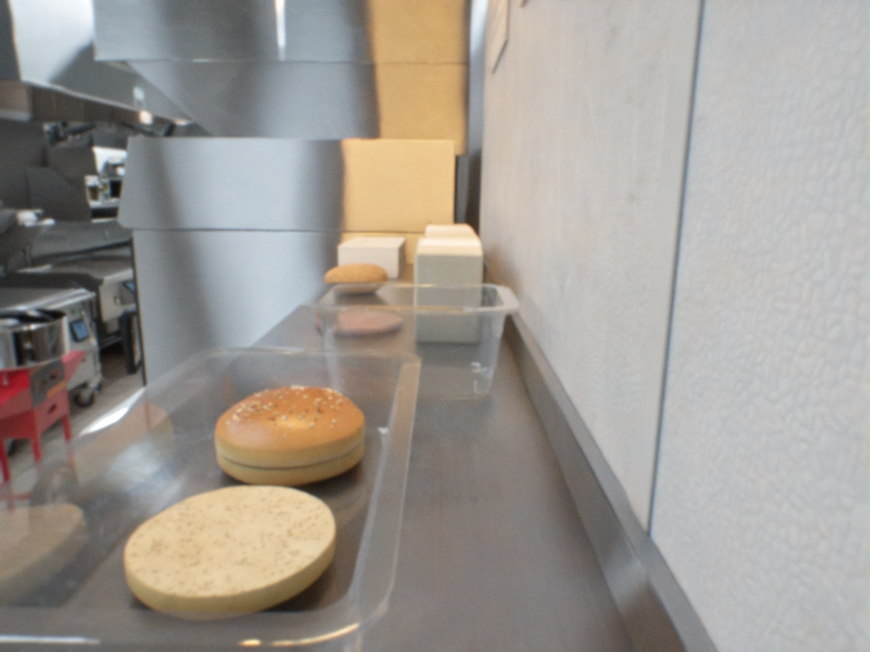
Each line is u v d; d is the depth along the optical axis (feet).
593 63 1.339
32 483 10.919
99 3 7.586
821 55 0.528
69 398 15.163
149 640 0.876
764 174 0.619
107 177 17.366
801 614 0.543
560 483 1.355
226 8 7.578
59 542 1.109
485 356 2.347
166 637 0.882
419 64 7.694
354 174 5.051
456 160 14.958
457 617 0.932
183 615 0.874
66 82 10.453
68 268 16.633
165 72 7.757
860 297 0.474
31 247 16.151
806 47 0.550
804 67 0.553
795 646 0.552
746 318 0.650
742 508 0.652
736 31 0.683
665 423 0.877
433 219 5.121
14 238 13.012
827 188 0.517
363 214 5.120
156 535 1.008
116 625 0.905
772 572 0.591
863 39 0.475
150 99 13.451
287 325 2.806
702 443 0.753
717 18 0.732
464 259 2.438
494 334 2.694
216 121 7.878
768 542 0.599
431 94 7.769
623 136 1.106
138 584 0.903
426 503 1.262
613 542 0.977
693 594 0.772
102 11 7.606
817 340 0.527
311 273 5.235
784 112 0.584
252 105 7.829
